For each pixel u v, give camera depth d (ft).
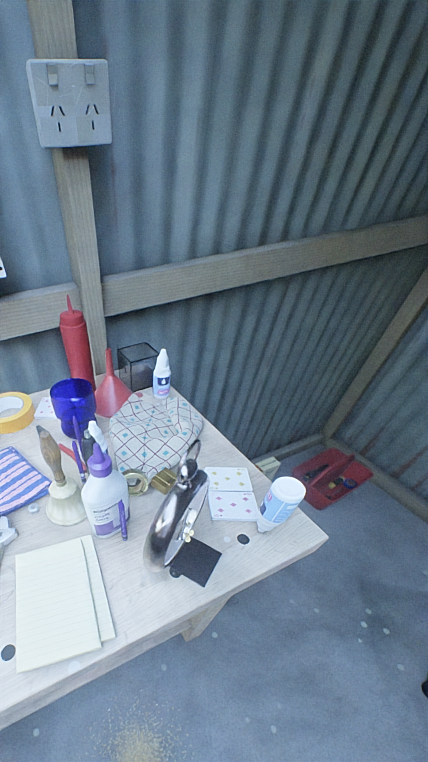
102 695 3.337
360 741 2.989
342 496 4.524
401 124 2.270
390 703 3.173
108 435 1.916
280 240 2.537
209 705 3.234
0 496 1.548
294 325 3.376
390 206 2.787
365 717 3.108
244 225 2.345
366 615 3.752
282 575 4.139
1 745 3.097
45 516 1.519
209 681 3.376
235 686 3.334
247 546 1.356
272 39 1.650
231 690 3.312
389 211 2.814
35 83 1.234
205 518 1.466
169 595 1.227
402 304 3.898
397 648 3.501
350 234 2.610
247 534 1.397
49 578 1.239
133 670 3.480
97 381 2.356
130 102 1.593
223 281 2.415
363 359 4.544
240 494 1.524
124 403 1.993
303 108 1.966
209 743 3.032
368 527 4.569
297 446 5.492
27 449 1.863
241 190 2.136
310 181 2.308
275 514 1.197
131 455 1.715
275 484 1.145
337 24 1.720
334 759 2.912
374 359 4.425
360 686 3.281
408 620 3.692
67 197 1.608
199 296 2.605
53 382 2.634
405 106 2.197
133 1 1.374
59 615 1.132
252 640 3.627
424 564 4.147
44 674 1.064
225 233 2.335
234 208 2.217
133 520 1.478
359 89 2.022
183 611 1.184
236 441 4.736
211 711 3.199
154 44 1.502
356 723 3.080
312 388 4.503
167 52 1.523
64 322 1.782
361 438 5.182
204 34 1.533
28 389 2.582
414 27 1.888
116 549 1.377
